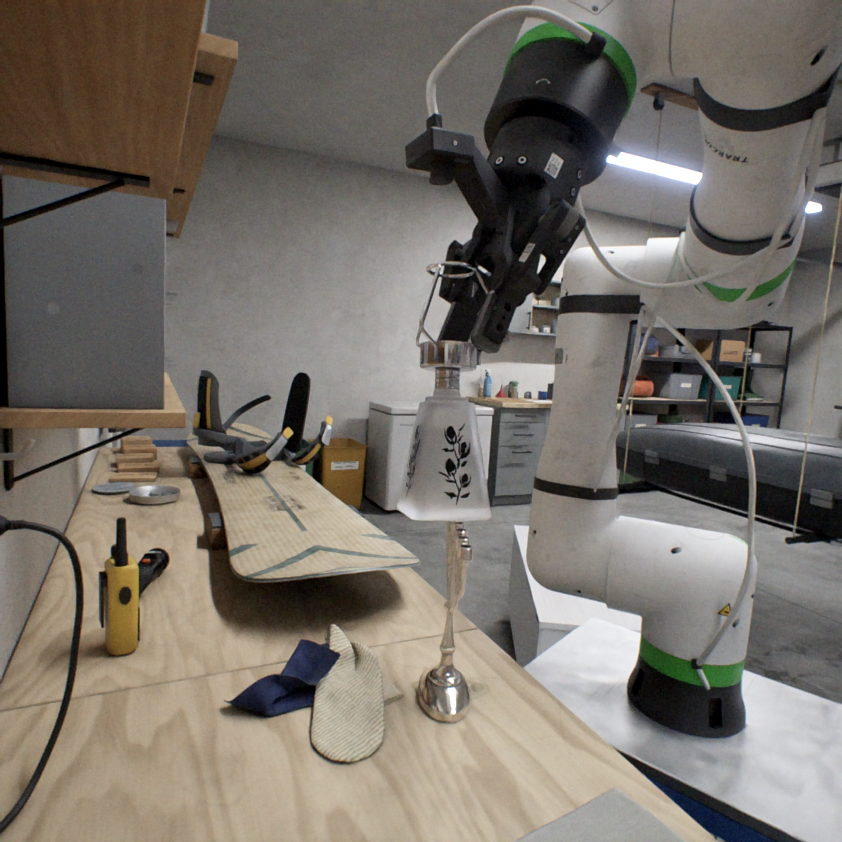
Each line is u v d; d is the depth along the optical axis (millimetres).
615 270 581
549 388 5558
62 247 634
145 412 668
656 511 5179
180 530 1178
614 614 1917
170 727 584
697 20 413
